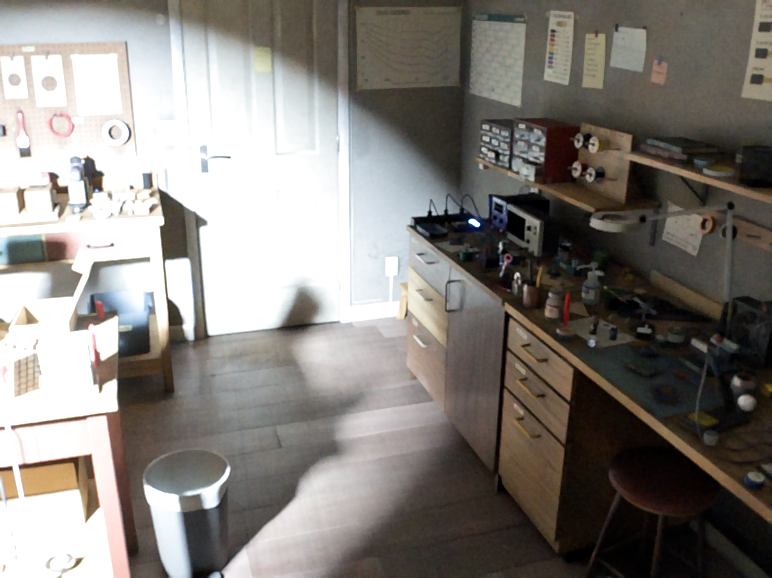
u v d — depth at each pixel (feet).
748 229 7.492
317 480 9.711
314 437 10.690
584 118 10.211
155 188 12.540
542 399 7.989
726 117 7.704
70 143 12.011
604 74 9.665
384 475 9.828
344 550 8.445
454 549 8.473
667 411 6.167
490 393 9.255
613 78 9.491
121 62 11.852
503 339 8.777
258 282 13.904
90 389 5.976
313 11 12.622
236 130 12.862
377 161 13.804
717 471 5.413
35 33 11.410
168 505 7.518
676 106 8.420
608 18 9.452
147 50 11.991
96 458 6.112
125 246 10.922
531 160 9.941
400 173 14.019
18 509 7.057
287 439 10.633
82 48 11.610
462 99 13.915
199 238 13.264
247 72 12.618
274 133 13.071
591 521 8.101
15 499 7.017
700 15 7.897
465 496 9.410
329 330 14.248
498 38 12.351
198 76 12.370
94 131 12.065
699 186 8.199
